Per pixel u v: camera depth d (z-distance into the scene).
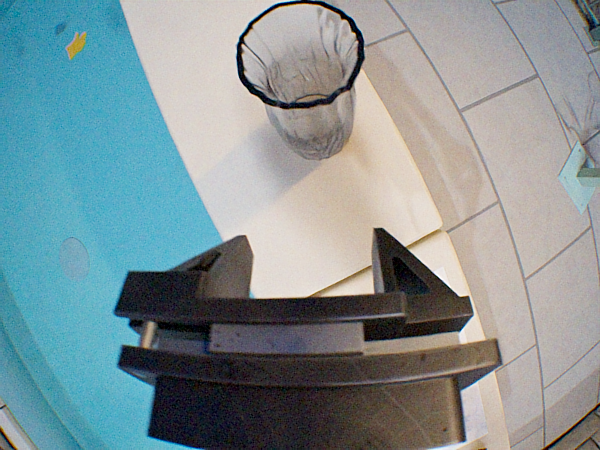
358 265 0.355
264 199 0.353
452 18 0.768
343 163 0.342
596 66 0.717
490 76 0.784
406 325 0.097
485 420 0.370
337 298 0.078
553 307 0.852
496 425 0.371
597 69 0.719
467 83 0.795
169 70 0.342
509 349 0.883
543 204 0.817
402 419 0.057
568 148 0.783
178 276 0.087
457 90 0.801
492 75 0.783
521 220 0.830
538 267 0.842
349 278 0.370
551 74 0.755
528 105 0.782
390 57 0.804
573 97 0.755
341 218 0.350
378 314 0.073
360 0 0.785
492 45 0.768
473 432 0.375
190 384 0.067
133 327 0.087
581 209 0.798
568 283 0.838
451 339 0.073
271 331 0.075
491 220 0.840
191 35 0.334
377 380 0.062
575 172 0.785
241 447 0.056
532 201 0.819
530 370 0.887
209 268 0.114
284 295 0.365
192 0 0.328
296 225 0.354
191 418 0.061
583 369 0.870
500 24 0.752
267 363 0.067
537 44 0.745
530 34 0.742
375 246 0.124
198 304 0.080
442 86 0.802
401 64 0.804
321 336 0.073
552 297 0.849
